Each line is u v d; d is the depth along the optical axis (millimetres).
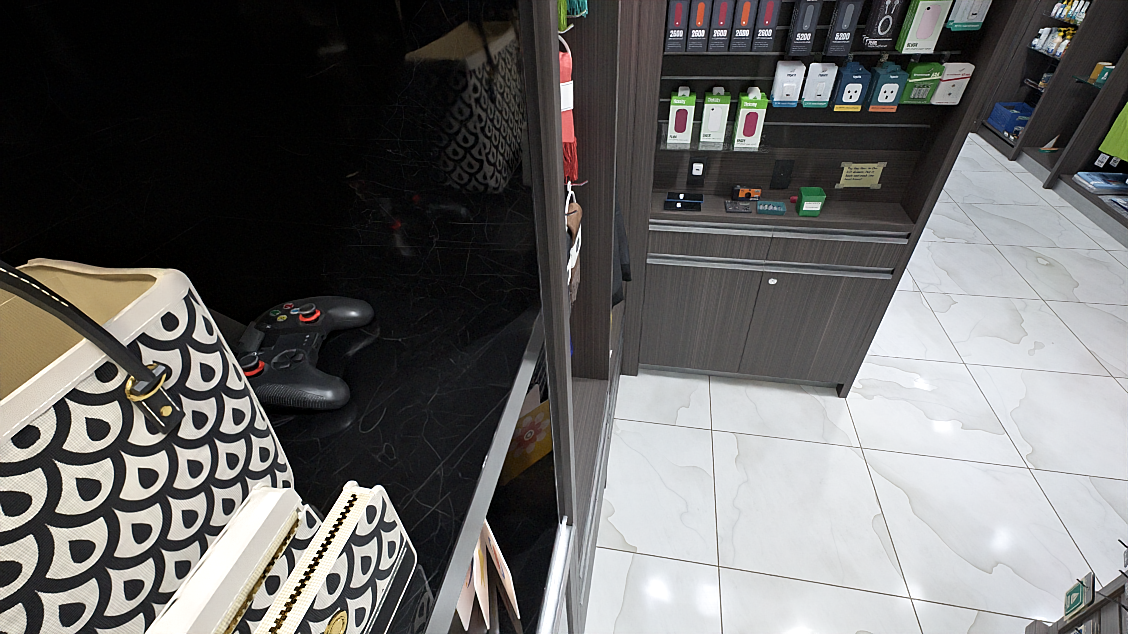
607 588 1777
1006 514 1948
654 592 1763
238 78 515
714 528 1934
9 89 440
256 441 374
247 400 364
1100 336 2689
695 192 2098
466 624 796
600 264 1411
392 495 430
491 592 847
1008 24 1457
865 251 1942
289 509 320
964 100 1620
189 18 487
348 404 512
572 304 1515
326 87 504
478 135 507
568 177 1268
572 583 1118
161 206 575
